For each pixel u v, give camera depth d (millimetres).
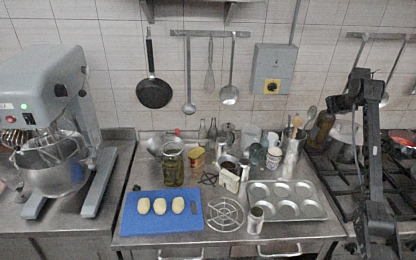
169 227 1062
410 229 1111
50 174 949
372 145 711
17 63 869
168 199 1184
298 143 1356
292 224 1115
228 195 1240
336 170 1379
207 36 1252
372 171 689
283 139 1396
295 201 1203
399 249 607
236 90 1391
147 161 1421
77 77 1043
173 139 1491
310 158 1467
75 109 1122
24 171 938
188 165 1392
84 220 1094
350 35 1294
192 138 1600
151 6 1123
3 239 1112
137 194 1202
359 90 780
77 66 1043
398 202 1293
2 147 1456
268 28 1273
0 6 1140
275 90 1349
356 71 838
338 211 1235
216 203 1197
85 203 1108
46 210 1128
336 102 937
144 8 1035
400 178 1439
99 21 1204
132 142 1558
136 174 1335
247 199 1223
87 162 1067
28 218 1068
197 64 1356
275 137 1507
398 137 1567
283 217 1126
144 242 1021
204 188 1272
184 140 1593
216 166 1408
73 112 1130
